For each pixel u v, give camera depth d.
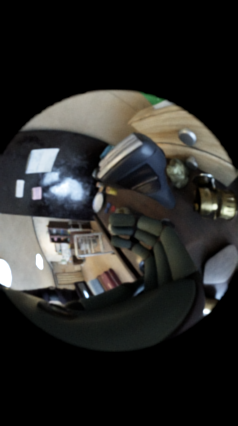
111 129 0.138
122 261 0.272
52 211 0.383
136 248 0.083
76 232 2.227
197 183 0.057
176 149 0.057
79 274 4.005
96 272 2.225
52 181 0.282
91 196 0.490
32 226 1.337
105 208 0.356
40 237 1.787
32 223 1.339
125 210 0.223
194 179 0.057
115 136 0.199
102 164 0.058
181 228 0.115
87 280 3.243
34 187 0.213
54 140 0.105
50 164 0.207
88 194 0.470
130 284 0.052
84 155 0.290
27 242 0.882
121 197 0.274
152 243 0.071
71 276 3.529
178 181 0.099
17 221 0.482
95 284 1.390
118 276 1.373
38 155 0.106
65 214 0.455
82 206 0.497
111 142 0.276
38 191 0.248
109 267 1.646
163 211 0.155
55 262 3.628
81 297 0.183
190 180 0.084
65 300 0.142
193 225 0.090
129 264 0.263
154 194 0.075
